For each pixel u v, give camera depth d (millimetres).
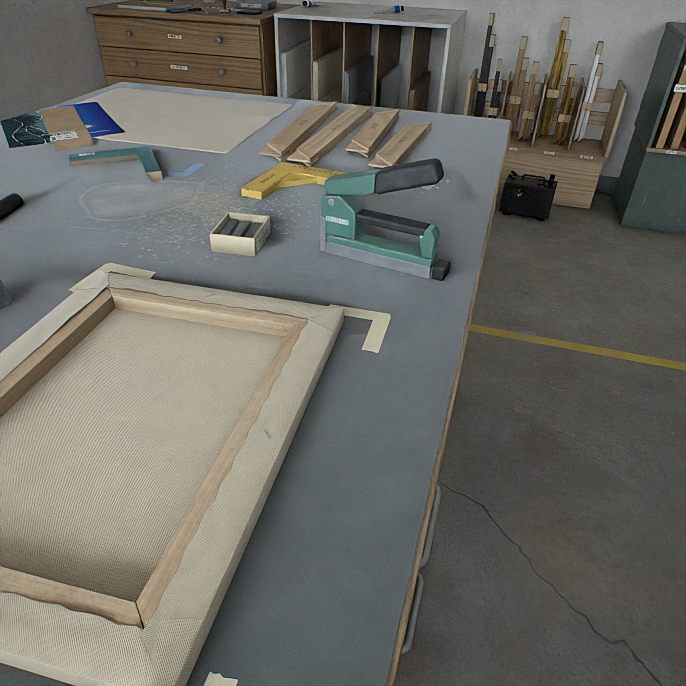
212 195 908
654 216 2917
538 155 3083
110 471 448
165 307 616
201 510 400
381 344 593
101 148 1083
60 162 1016
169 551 373
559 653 1213
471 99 3140
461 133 1210
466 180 985
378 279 702
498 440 1716
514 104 3156
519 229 2928
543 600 1309
